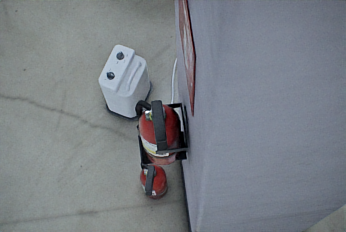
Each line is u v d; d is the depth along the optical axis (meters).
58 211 2.709
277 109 0.778
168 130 1.493
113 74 2.495
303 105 0.775
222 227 1.945
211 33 0.627
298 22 0.534
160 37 2.958
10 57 2.944
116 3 3.020
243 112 0.772
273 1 0.490
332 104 0.787
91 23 2.990
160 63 2.916
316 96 0.746
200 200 1.423
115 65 2.529
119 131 2.816
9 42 2.969
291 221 2.029
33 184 2.749
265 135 0.897
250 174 1.166
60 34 2.975
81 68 2.918
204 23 0.693
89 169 2.764
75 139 2.809
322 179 1.321
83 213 2.703
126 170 2.759
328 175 1.283
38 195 2.733
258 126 0.844
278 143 0.954
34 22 2.999
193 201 1.836
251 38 0.554
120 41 2.956
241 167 1.093
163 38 2.956
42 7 3.023
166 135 1.501
